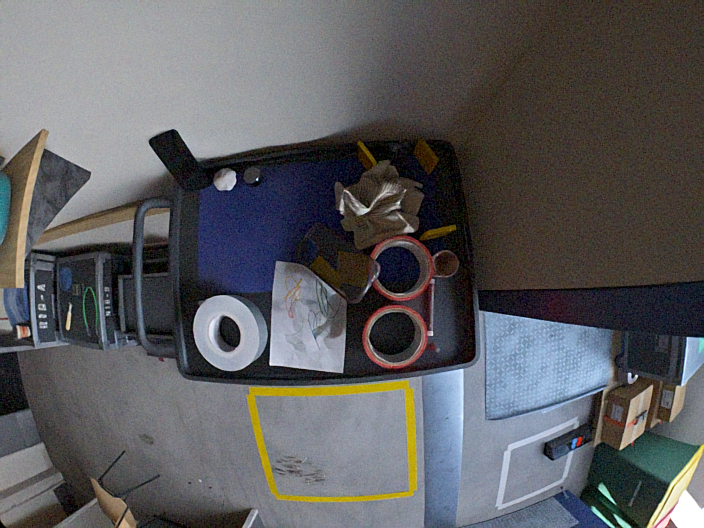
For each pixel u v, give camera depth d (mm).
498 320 1356
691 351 608
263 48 284
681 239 123
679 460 482
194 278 531
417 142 552
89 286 940
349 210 534
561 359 1269
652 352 857
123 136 371
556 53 233
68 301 924
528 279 406
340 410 1303
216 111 397
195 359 508
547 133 306
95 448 1155
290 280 532
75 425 1169
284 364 512
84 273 948
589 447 1239
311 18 247
